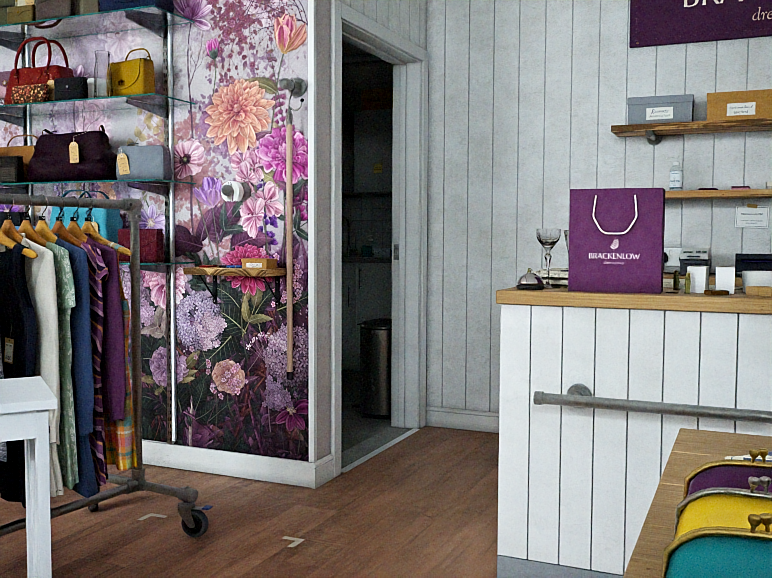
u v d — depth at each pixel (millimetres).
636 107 3975
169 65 3713
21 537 2953
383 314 6421
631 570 748
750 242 4003
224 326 3690
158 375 3853
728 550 577
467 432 4560
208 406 3749
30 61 4063
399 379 4649
